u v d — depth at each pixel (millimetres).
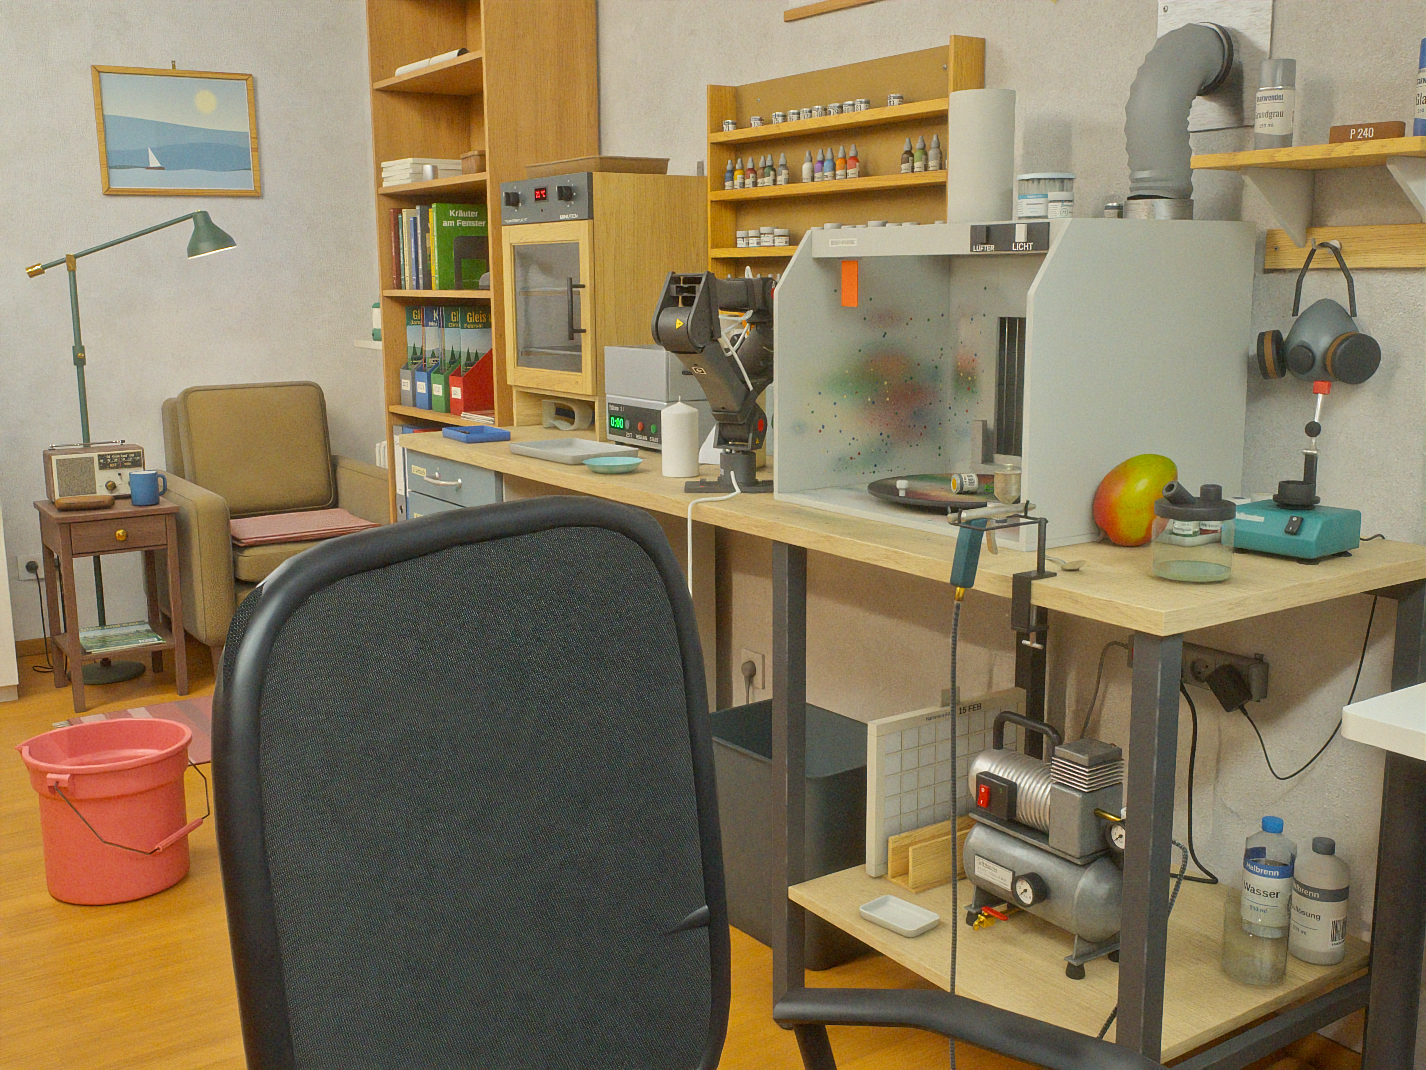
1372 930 2052
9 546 4685
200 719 4038
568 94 3696
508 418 3733
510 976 992
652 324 2326
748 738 2881
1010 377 2562
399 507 4392
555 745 1028
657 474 2739
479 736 969
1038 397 1923
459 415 4013
